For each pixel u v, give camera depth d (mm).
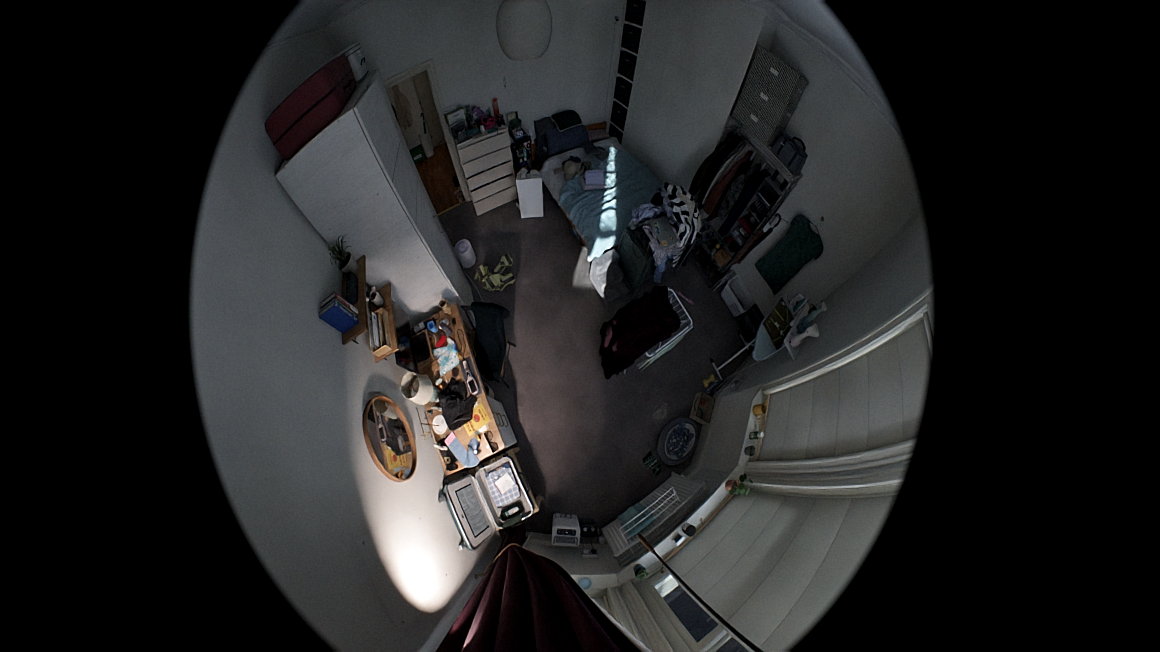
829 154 1085
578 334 2755
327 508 446
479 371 2115
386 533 671
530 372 2572
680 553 1090
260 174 410
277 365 468
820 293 1699
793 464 904
